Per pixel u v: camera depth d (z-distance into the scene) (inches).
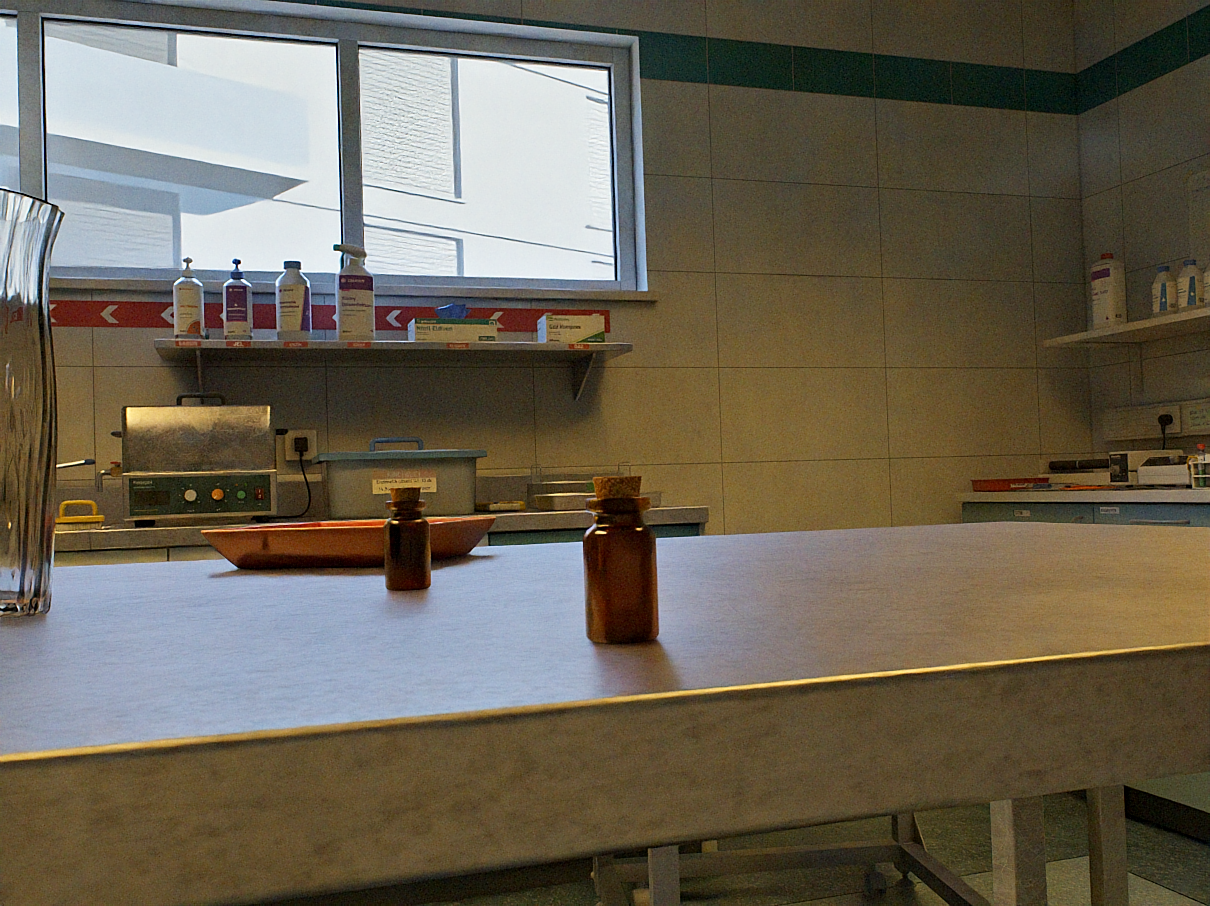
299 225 127.00
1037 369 150.85
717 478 136.02
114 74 121.60
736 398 137.16
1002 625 15.40
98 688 12.63
